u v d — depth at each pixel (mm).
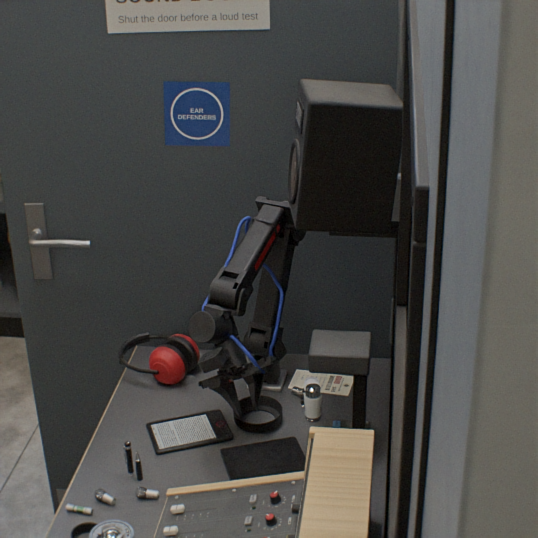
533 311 259
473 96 303
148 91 2136
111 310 2380
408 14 1214
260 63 2101
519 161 241
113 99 2146
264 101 2139
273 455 1926
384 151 1796
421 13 955
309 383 2094
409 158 1694
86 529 1745
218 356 1861
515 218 248
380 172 1814
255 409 1913
